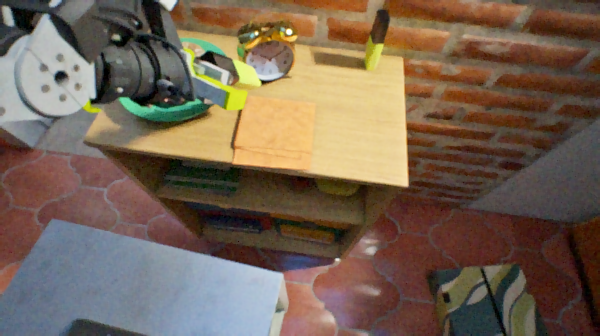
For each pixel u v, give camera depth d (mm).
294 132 573
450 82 747
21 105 192
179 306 456
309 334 1128
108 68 253
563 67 662
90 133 566
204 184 799
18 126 1386
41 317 443
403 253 1288
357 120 603
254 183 835
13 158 1444
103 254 490
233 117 596
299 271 1237
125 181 1406
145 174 751
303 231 1090
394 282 1229
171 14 680
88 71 228
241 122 576
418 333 1142
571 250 1316
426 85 765
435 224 1358
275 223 1136
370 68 667
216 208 1013
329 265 1253
